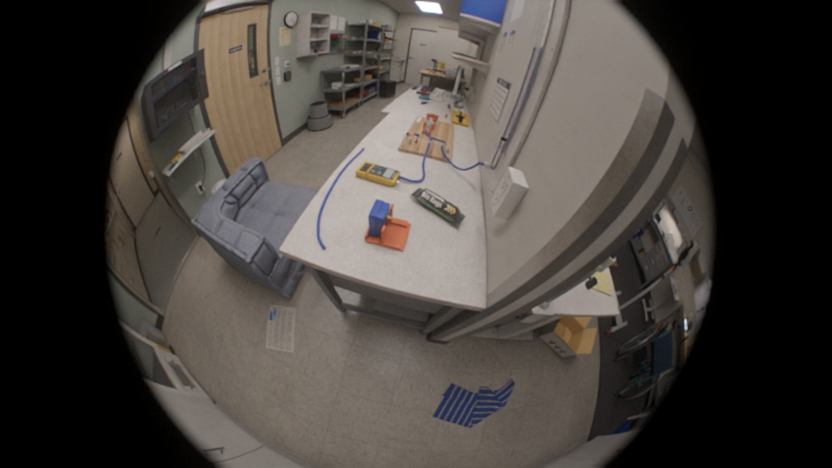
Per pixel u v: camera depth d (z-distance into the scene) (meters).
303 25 1.182
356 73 3.276
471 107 1.467
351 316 1.070
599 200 0.167
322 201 0.603
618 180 0.131
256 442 0.267
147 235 0.766
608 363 0.807
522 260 0.352
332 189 0.644
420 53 4.549
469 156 0.923
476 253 0.555
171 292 0.675
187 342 0.530
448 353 0.996
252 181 1.036
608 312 0.460
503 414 0.718
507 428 0.640
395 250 0.527
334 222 0.557
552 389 0.787
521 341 1.055
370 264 0.490
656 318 0.860
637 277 1.537
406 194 0.673
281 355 0.814
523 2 0.288
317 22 1.423
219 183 1.125
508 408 0.744
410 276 0.485
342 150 2.173
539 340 1.055
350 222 0.565
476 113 1.189
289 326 0.943
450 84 3.489
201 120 0.774
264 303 0.987
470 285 0.488
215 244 0.659
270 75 1.350
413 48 4.440
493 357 0.986
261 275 0.716
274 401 0.603
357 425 0.644
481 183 0.786
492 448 0.544
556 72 0.247
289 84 1.746
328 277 0.727
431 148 0.877
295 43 1.384
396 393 0.812
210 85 0.666
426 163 0.817
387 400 0.778
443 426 0.686
